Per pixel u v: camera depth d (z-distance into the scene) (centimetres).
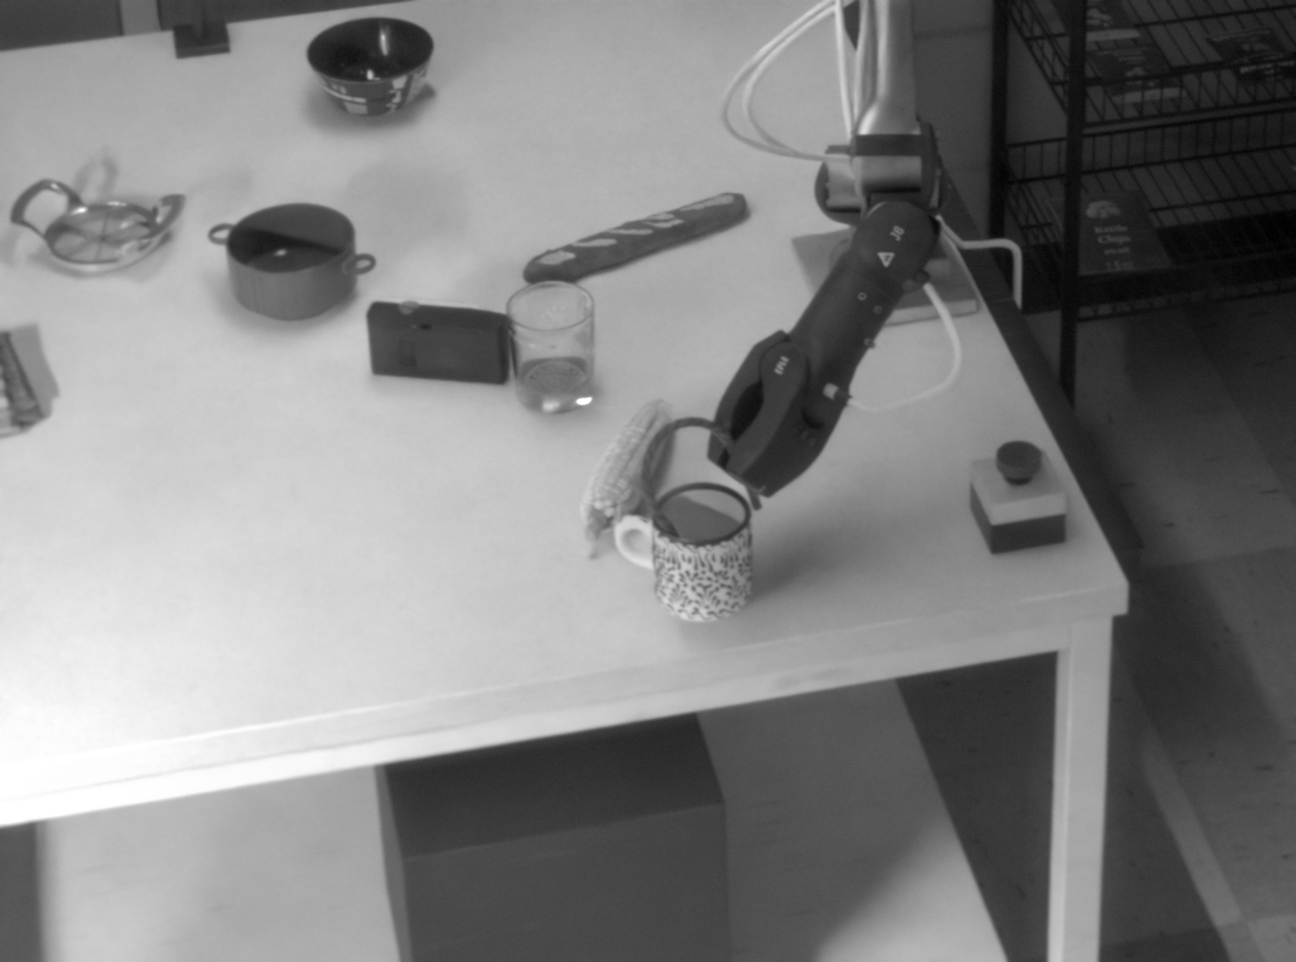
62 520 294.8
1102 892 367.8
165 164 347.3
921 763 353.1
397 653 278.3
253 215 325.8
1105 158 458.4
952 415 306.6
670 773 307.9
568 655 277.8
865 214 286.0
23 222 329.8
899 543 290.2
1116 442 440.4
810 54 365.4
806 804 347.8
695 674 278.6
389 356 311.8
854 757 354.0
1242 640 404.8
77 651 279.1
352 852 342.6
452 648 278.8
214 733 270.0
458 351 310.3
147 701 273.5
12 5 411.8
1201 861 371.8
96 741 269.3
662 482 298.4
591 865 304.0
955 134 451.2
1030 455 288.0
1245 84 415.3
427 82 361.4
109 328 321.0
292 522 294.1
